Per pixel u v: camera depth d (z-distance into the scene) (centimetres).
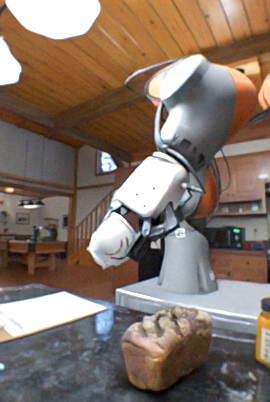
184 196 86.9
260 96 63.1
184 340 32.4
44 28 58.1
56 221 966.0
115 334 49.6
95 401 28.0
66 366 36.2
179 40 175.0
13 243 561.3
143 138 380.9
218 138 36.6
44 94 254.2
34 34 167.5
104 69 213.1
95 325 54.3
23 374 32.8
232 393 28.8
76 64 205.5
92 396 29.0
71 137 332.8
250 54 165.2
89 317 59.4
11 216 928.5
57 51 187.9
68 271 612.0
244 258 265.4
